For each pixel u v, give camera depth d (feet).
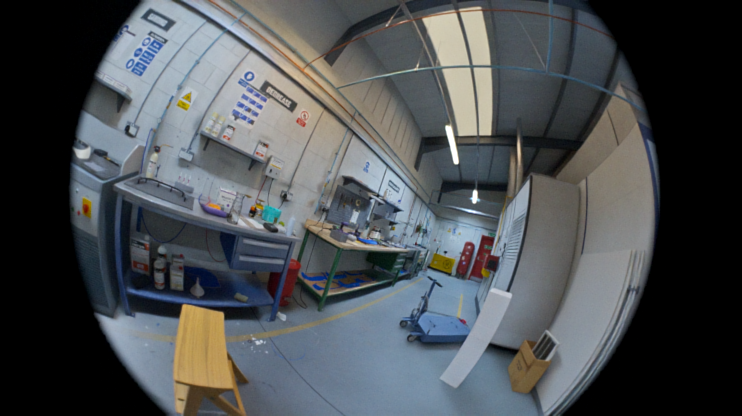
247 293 3.899
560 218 4.306
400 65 9.487
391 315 6.957
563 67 3.755
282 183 6.113
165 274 2.209
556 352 1.571
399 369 3.368
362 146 9.299
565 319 2.165
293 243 4.320
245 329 3.041
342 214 9.001
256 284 4.614
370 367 3.309
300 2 4.330
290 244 4.287
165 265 2.279
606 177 1.931
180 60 2.057
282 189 6.159
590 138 2.800
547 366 1.351
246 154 4.389
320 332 4.371
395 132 12.490
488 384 2.285
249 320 3.464
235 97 3.972
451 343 5.019
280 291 4.130
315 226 7.652
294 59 5.081
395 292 10.269
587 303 1.490
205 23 2.033
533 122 9.233
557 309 3.147
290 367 2.515
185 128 2.987
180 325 0.850
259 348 2.667
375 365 3.430
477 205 23.480
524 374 1.744
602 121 1.770
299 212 6.966
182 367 0.421
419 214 19.126
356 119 8.502
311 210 7.453
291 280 5.148
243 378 1.506
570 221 3.932
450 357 4.042
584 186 3.456
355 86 8.354
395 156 12.322
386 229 13.368
